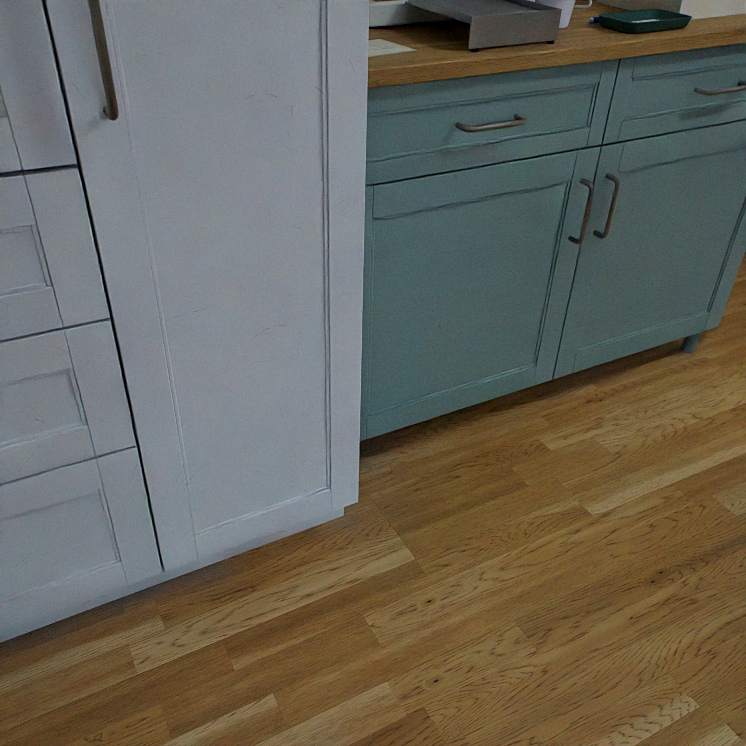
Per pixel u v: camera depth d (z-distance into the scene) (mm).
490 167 1433
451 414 1924
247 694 1274
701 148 1692
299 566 1502
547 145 1472
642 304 1907
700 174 1747
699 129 1656
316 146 1057
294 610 1415
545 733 1234
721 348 2221
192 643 1352
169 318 1090
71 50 848
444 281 1540
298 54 977
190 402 1187
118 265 1004
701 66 1558
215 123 972
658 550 1565
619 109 1513
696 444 1853
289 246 1122
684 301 1988
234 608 1416
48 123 875
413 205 1393
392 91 1250
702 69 1568
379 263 1435
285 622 1393
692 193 1769
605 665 1340
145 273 1029
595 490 1707
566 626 1404
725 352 2204
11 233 925
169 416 1174
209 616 1400
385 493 1679
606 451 1821
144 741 1206
